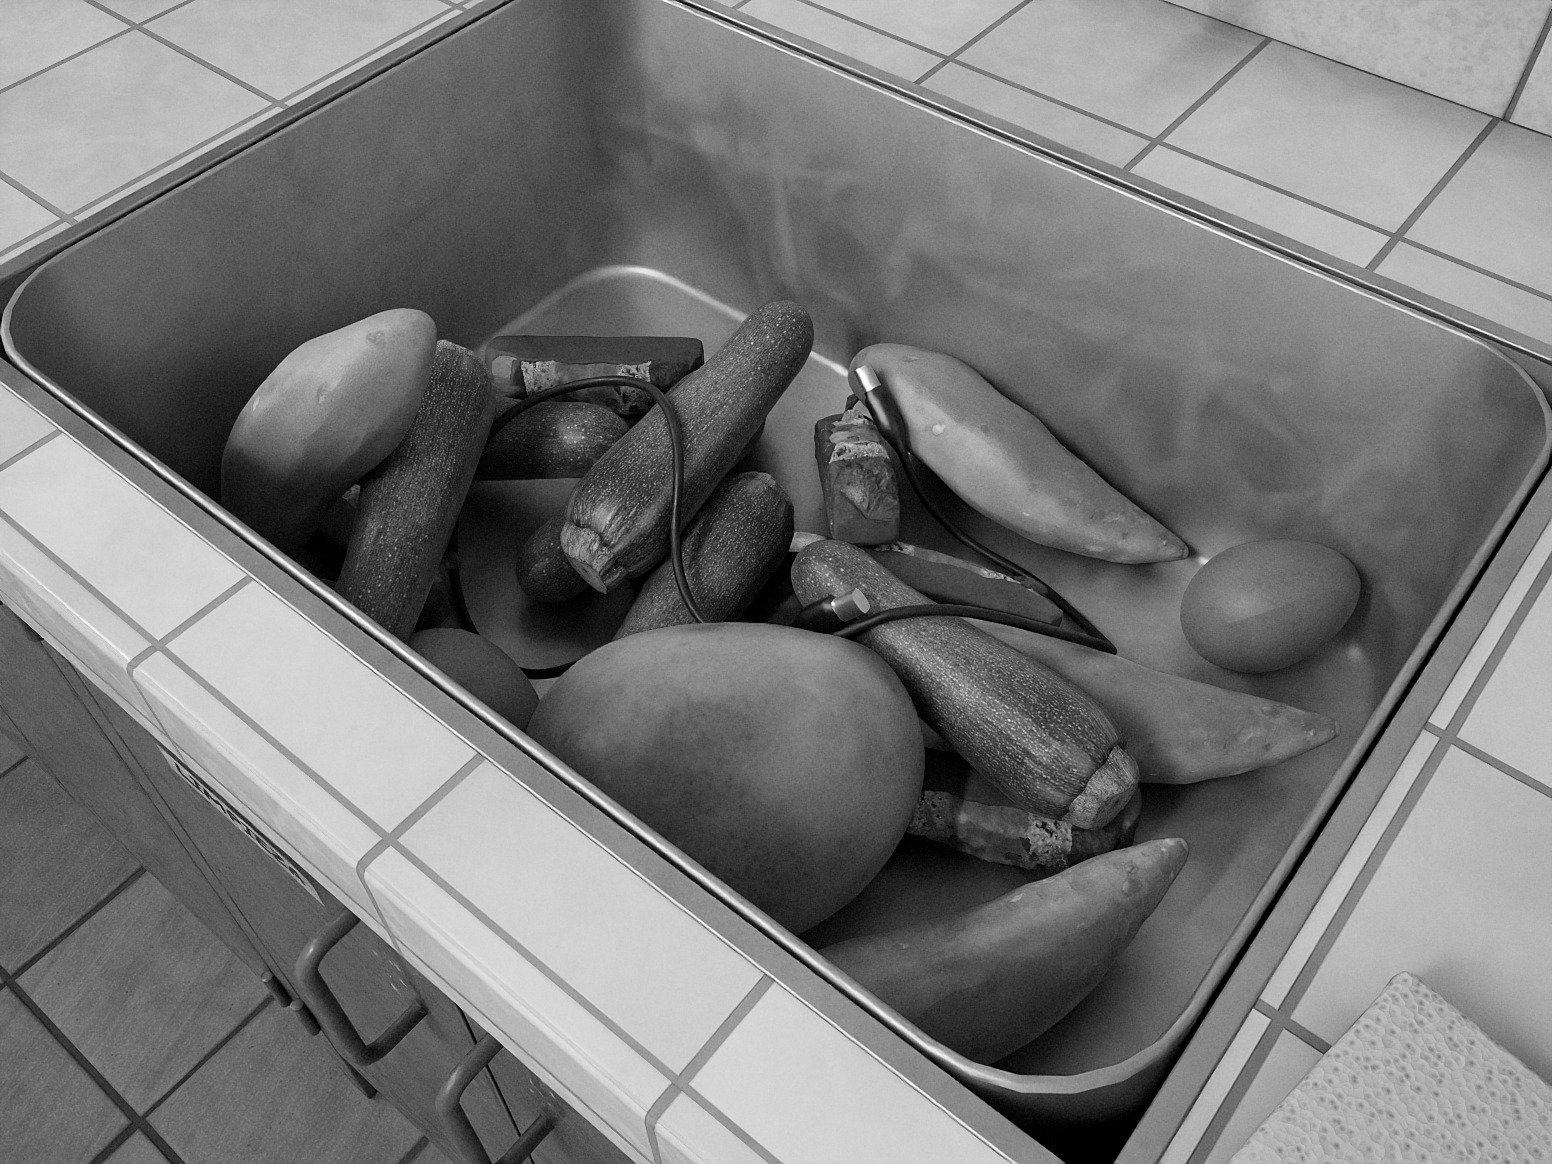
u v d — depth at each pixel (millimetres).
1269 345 586
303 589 451
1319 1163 307
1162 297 606
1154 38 664
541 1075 402
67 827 1395
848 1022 358
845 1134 341
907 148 648
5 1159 1191
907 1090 347
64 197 590
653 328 807
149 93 641
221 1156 1190
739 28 673
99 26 680
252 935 978
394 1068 889
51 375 573
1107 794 530
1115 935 519
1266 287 569
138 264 594
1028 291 655
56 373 576
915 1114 344
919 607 566
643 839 395
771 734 495
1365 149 604
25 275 563
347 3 692
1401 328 541
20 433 500
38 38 673
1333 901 379
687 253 808
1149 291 609
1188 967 556
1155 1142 338
